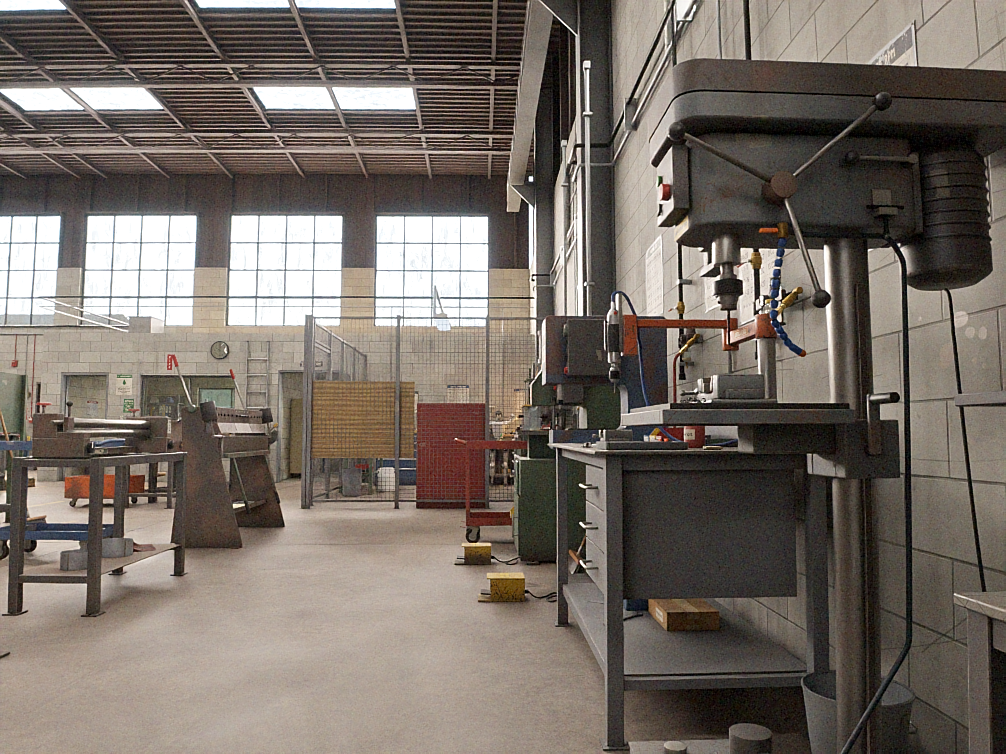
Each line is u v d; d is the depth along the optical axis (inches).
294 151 583.12
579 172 256.98
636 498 86.91
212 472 228.19
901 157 57.55
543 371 169.98
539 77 329.00
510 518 237.16
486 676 107.66
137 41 452.11
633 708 94.76
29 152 575.98
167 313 684.47
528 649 121.27
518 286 691.36
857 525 58.47
